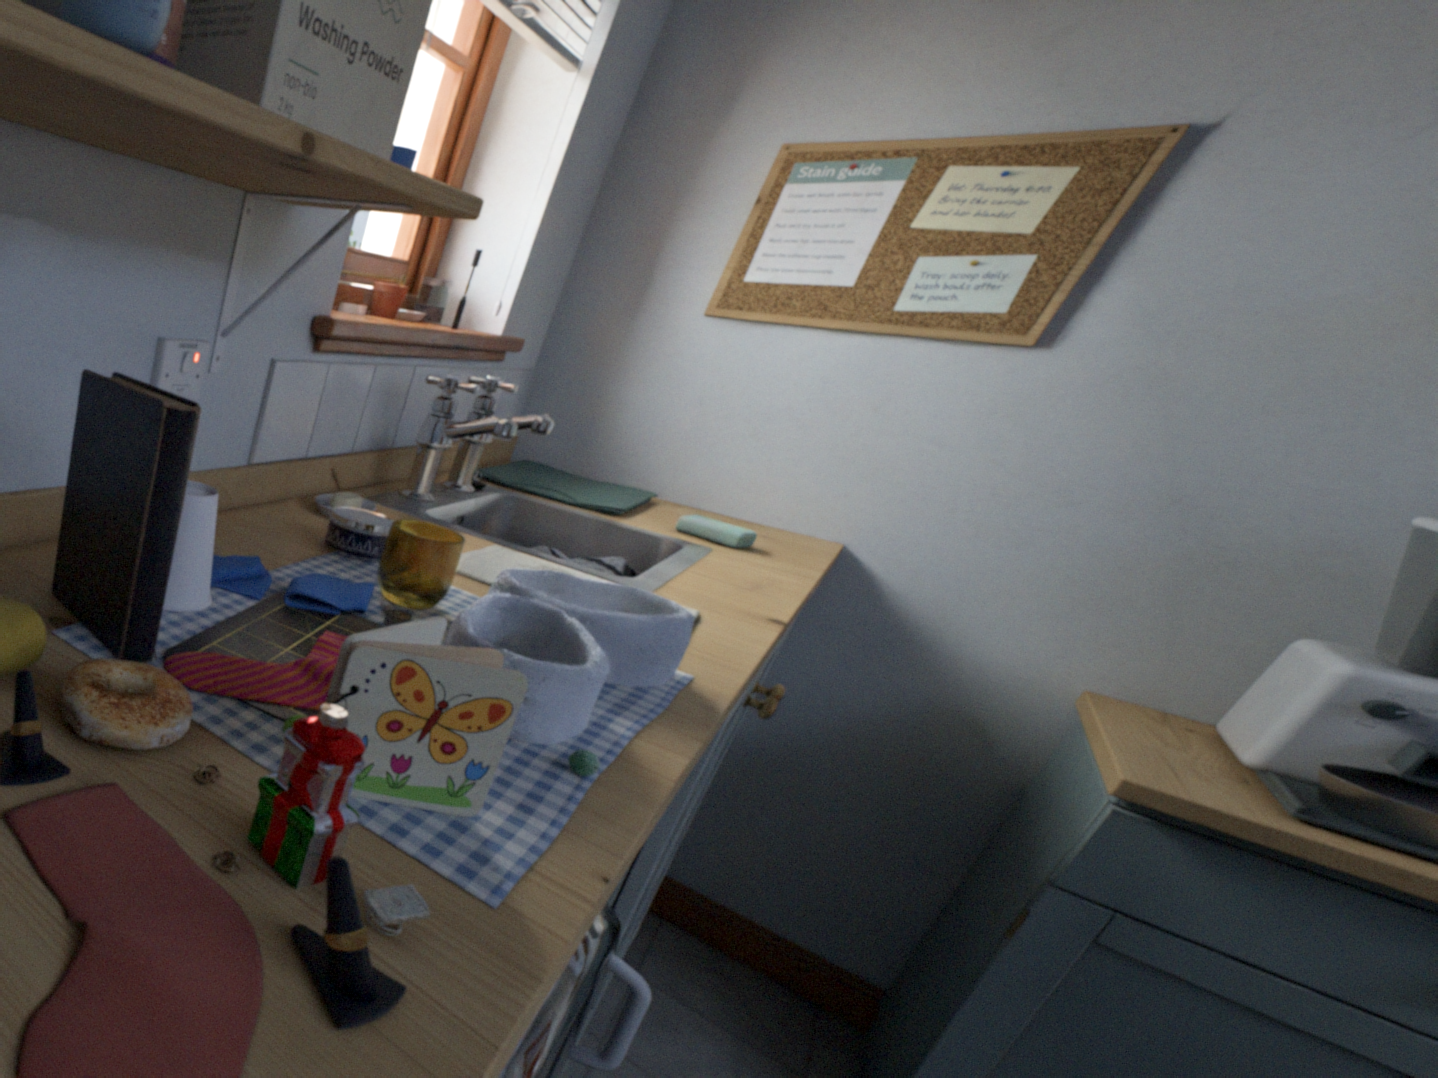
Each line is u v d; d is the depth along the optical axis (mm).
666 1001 1678
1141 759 1222
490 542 1240
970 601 1528
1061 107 1406
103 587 701
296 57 692
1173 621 1405
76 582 745
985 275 1455
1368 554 1306
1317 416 1311
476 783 541
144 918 416
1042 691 1495
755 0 1610
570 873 519
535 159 1635
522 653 804
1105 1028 1231
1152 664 1423
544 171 1627
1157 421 1385
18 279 803
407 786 547
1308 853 1085
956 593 1537
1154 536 1402
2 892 425
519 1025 405
